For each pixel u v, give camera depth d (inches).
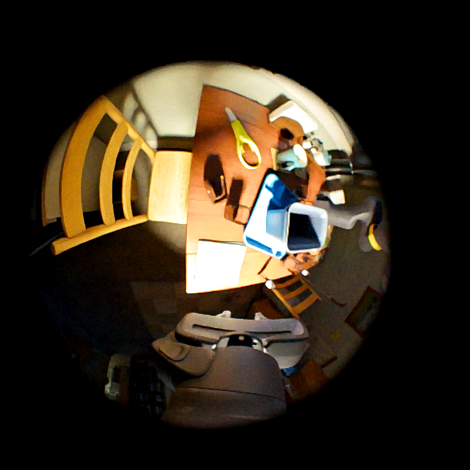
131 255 39.03
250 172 11.91
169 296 49.85
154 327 55.68
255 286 62.82
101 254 34.90
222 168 11.06
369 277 13.05
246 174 11.90
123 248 37.24
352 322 14.93
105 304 42.23
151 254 41.18
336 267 30.45
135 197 30.73
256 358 2.12
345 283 24.54
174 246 42.57
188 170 20.04
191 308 56.02
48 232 11.31
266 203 13.72
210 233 13.36
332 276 32.02
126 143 21.19
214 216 12.79
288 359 2.75
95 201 20.75
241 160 10.73
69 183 3.82
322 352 22.48
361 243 7.77
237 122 8.17
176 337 4.70
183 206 22.42
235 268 15.83
